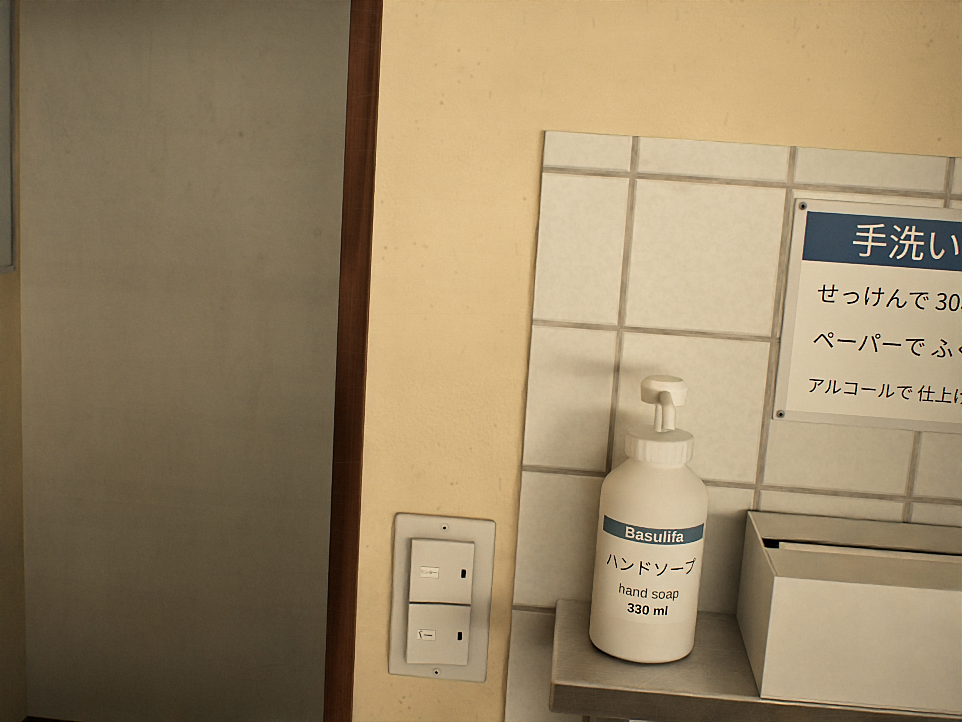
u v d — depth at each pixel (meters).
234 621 2.753
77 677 2.814
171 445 2.690
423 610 0.858
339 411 0.845
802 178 0.789
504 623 0.871
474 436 0.848
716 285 0.806
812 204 0.787
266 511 2.699
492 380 0.839
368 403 0.850
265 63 2.521
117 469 2.712
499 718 0.884
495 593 0.867
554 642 0.783
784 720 0.720
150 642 2.781
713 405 0.821
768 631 0.711
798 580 0.704
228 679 2.781
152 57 2.539
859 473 0.821
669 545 0.739
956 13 0.769
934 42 0.774
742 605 0.815
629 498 0.740
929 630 0.702
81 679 2.814
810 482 0.825
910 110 0.783
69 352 2.672
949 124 0.782
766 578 0.730
